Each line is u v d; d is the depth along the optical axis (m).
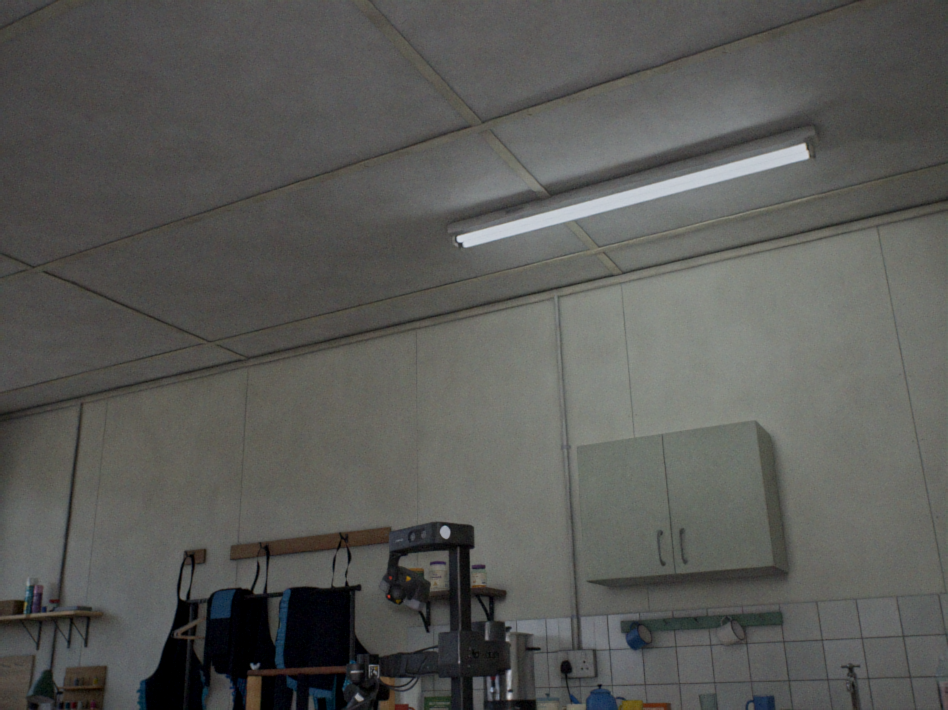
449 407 4.995
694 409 4.359
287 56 3.051
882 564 3.805
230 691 5.139
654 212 4.121
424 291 4.846
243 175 3.740
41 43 2.960
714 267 4.513
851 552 3.872
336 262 4.515
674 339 4.504
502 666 2.124
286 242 4.302
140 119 3.361
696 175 3.679
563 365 4.746
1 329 5.212
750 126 3.504
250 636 5.075
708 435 3.982
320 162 3.663
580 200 3.912
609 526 4.074
